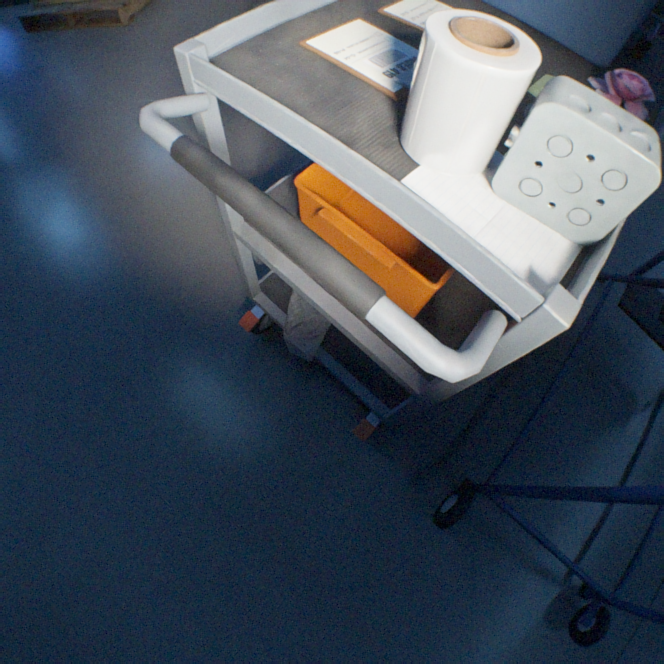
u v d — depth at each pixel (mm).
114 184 1412
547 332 298
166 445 1075
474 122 295
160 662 845
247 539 992
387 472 1073
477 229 345
